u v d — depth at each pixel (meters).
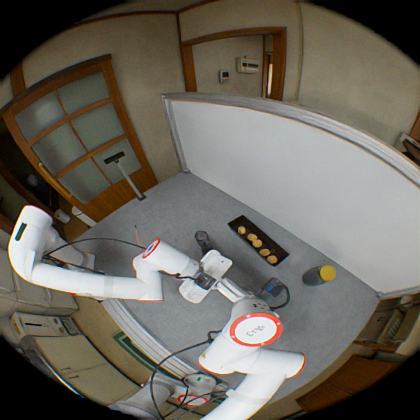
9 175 0.779
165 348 0.431
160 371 0.628
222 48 0.917
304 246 0.790
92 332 0.838
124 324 0.499
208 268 0.443
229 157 0.772
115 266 0.749
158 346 0.438
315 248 0.773
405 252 0.307
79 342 0.564
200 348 0.463
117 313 0.536
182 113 0.734
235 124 0.577
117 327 0.950
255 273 0.718
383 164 0.270
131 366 0.617
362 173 0.347
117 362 0.617
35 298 0.521
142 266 0.411
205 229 0.897
